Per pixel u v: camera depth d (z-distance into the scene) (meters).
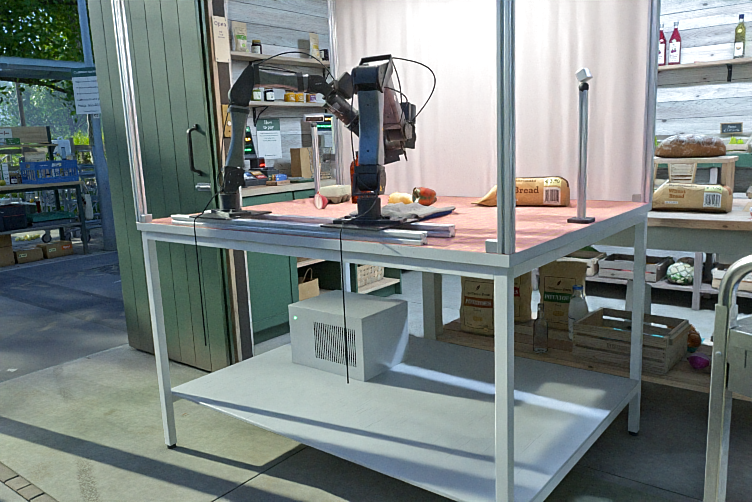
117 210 3.399
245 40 3.835
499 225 1.327
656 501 1.904
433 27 2.598
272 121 4.208
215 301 2.987
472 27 2.496
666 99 4.400
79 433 2.527
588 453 2.204
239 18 3.933
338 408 2.135
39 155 6.758
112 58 3.177
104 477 2.178
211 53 2.852
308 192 3.699
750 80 4.073
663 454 2.176
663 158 2.534
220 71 2.893
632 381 2.260
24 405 2.833
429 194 2.279
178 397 2.367
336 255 1.651
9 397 2.934
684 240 2.214
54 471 2.234
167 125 2.985
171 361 3.337
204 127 2.815
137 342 3.507
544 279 2.987
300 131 4.434
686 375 2.366
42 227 6.621
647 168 2.145
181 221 2.068
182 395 2.303
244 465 2.220
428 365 2.503
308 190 3.698
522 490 1.598
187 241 2.060
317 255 1.695
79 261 6.543
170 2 2.813
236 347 3.113
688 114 4.330
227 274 3.058
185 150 2.931
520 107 2.419
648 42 2.070
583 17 2.218
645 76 2.094
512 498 1.464
